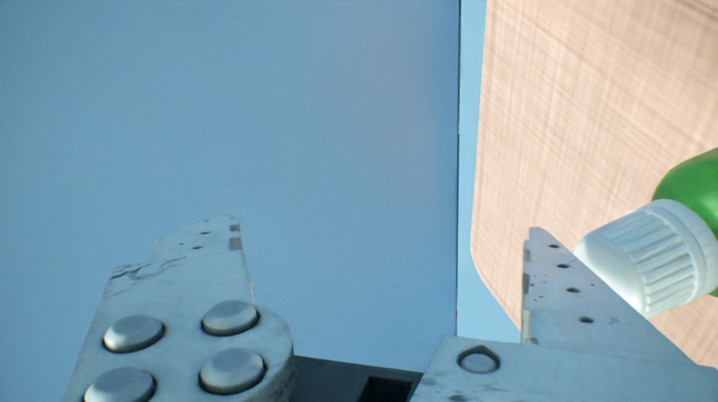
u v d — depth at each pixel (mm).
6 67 249
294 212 365
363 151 357
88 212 306
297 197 358
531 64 272
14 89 255
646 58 207
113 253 328
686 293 119
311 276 407
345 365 68
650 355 71
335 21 297
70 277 326
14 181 280
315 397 63
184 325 64
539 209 311
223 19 274
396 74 332
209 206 335
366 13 302
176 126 297
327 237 390
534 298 88
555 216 299
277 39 291
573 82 248
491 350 62
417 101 351
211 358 55
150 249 337
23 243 302
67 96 266
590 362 59
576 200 277
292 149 335
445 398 55
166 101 287
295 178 348
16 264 308
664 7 192
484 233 388
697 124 196
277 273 391
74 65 259
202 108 297
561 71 253
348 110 334
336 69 315
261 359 56
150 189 313
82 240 315
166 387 54
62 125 273
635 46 209
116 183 303
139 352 59
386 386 66
